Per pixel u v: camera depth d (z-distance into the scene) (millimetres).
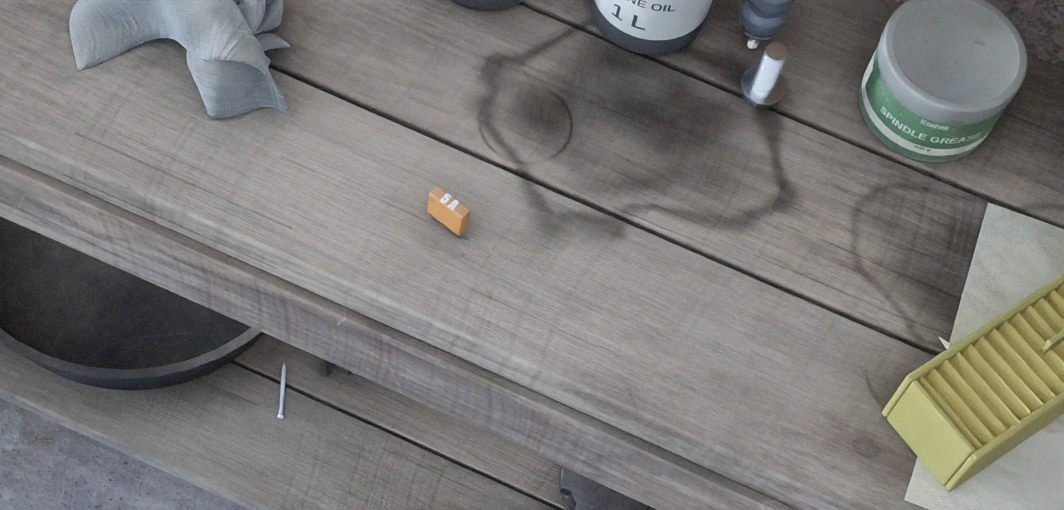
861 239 1280
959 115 1258
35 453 2026
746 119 1316
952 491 1197
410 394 1306
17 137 1245
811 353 1234
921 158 1310
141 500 2013
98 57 1278
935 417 1161
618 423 1223
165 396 1750
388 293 1221
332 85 1291
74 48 1279
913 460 1206
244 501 1716
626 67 1326
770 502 1220
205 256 1259
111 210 1267
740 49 1344
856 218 1287
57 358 1752
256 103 1268
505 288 1232
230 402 1754
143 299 1790
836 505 1189
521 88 1307
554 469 1758
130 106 1265
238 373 1769
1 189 1303
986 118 1275
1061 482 1209
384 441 1752
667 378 1214
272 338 1789
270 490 1718
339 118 1279
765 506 1219
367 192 1254
